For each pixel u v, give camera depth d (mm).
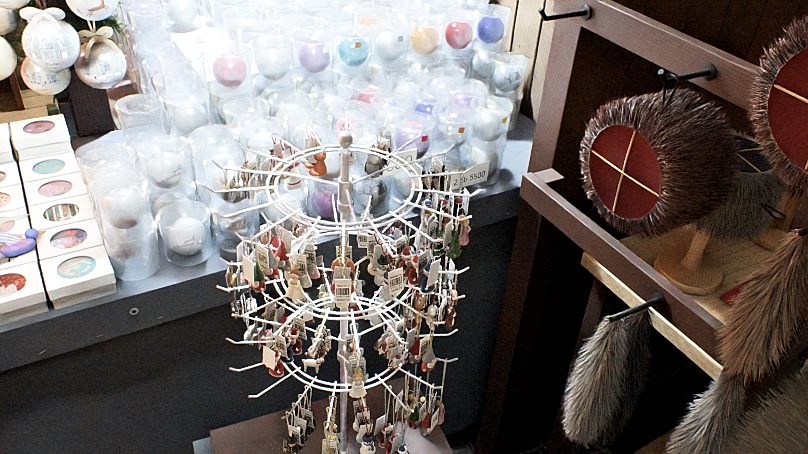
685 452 1053
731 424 1005
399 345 928
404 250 886
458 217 875
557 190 1360
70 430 1284
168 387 1356
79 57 1379
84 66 1377
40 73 1346
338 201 950
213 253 1282
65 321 1141
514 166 1599
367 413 987
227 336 1359
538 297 1606
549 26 1719
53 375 1201
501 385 1774
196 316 1289
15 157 1448
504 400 1787
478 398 1946
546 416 2057
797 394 953
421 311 950
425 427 1077
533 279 1557
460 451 2028
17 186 1343
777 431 943
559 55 1278
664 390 2279
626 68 1397
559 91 1302
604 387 1124
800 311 862
